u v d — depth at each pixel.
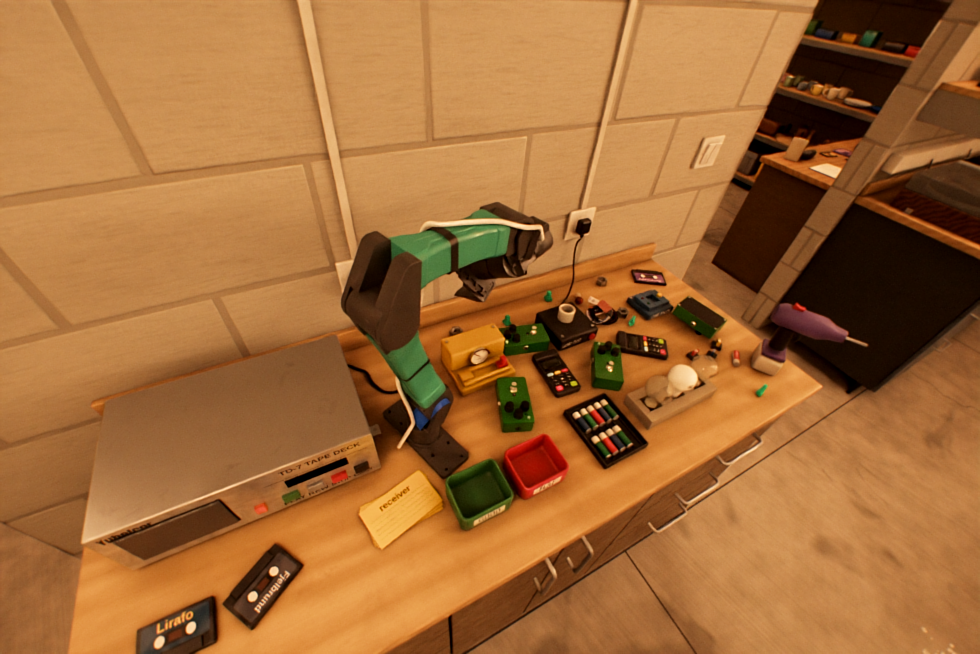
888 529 1.612
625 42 0.780
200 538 0.622
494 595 0.776
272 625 0.567
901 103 1.609
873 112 3.042
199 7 0.486
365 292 0.500
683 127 1.022
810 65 3.549
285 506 0.675
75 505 0.895
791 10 0.935
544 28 0.700
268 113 0.593
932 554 1.547
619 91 0.862
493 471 0.740
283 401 0.688
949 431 1.992
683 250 1.426
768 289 2.335
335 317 0.901
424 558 0.644
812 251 2.070
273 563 0.617
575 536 0.684
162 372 0.786
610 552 1.279
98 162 0.535
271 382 0.715
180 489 0.569
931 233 1.658
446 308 1.020
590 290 1.185
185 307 0.725
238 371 0.728
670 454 0.807
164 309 0.709
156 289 0.680
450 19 0.624
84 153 0.522
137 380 0.771
